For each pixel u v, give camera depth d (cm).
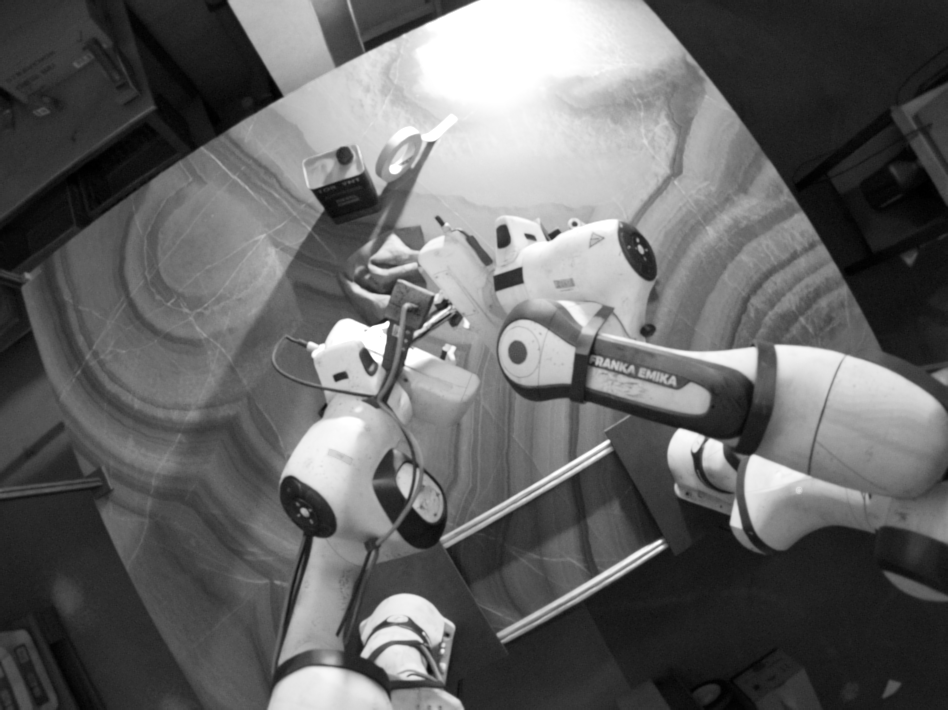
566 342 49.2
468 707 179.5
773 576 182.9
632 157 115.6
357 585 54.4
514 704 179.3
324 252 114.0
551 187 114.9
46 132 118.4
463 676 100.6
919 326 193.2
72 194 161.8
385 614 96.4
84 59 118.5
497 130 116.8
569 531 106.4
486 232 113.9
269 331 112.2
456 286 70.7
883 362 39.3
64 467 192.0
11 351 198.5
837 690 175.9
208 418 110.2
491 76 118.5
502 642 101.9
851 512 54.2
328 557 58.8
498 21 120.5
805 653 178.5
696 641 180.8
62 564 187.1
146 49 157.3
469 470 108.2
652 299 111.7
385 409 56.6
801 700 157.3
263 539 107.0
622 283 54.8
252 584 105.9
